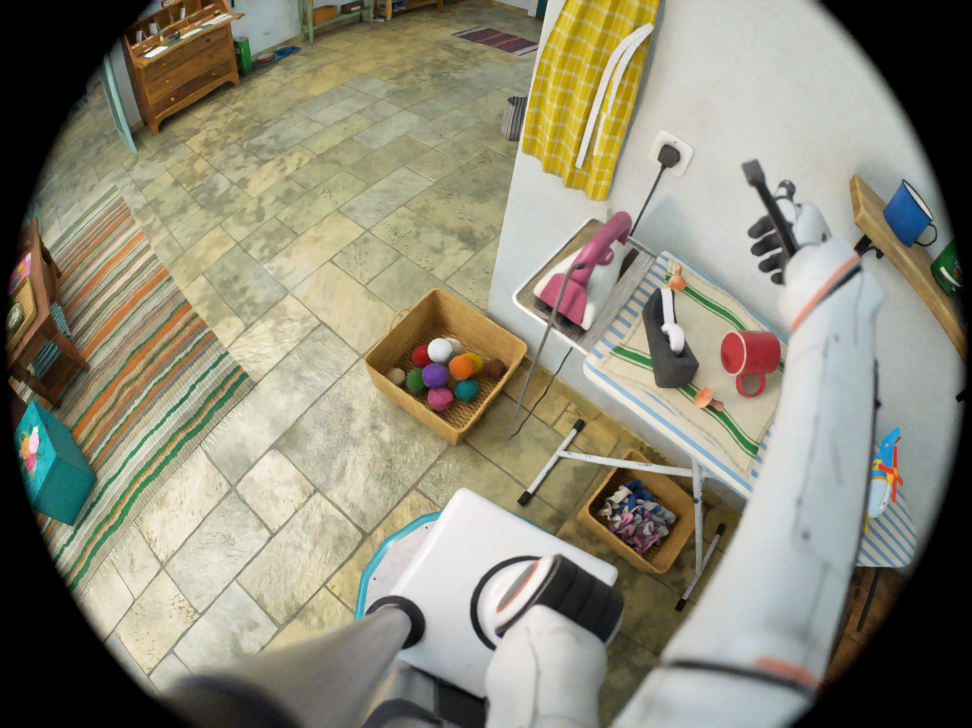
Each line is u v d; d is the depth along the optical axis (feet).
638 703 0.403
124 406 4.489
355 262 6.109
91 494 3.748
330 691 0.368
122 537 3.632
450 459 4.880
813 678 0.271
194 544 3.876
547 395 5.413
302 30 10.210
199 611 3.471
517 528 2.094
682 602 4.131
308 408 4.963
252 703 0.235
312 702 0.305
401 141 7.723
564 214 3.545
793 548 0.410
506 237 4.204
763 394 2.330
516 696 0.762
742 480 2.042
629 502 4.489
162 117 7.542
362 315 5.681
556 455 4.950
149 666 2.835
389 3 11.296
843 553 0.392
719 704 0.287
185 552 3.796
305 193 6.772
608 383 2.261
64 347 3.926
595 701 0.751
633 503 4.457
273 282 5.792
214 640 3.334
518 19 12.936
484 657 1.736
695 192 2.613
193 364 4.981
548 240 3.876
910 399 2.095
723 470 2.073
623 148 2.750
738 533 0.529
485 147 7.858
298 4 9.283
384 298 5.851
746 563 0.445
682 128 2.345
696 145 2.364
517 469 4.906
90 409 4.327
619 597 1.330
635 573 4.387
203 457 4.427
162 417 4.542
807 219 1.155
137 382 4.699
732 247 2.689
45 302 3.430
